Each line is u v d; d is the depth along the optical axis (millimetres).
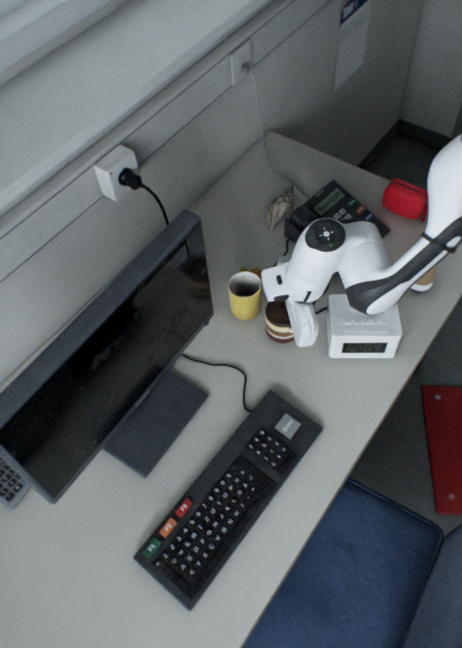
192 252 1057
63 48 1016
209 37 1027
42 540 1107
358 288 1023
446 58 2467
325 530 1365
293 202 1556
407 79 2642
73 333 895
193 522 1085
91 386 969
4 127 896
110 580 1061
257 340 1341
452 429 1964
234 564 1065
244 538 1090
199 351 1331
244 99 1592
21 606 1044
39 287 1267
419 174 2701
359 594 1276
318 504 1119
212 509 1099
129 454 1181
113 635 1010
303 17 1584
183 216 1030
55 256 1262
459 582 1038
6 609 1042
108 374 999
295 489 1138
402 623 1245
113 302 927
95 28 1049
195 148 1507
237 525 1084
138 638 1005
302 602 1270
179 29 1034
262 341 1338
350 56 2022
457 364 2119
